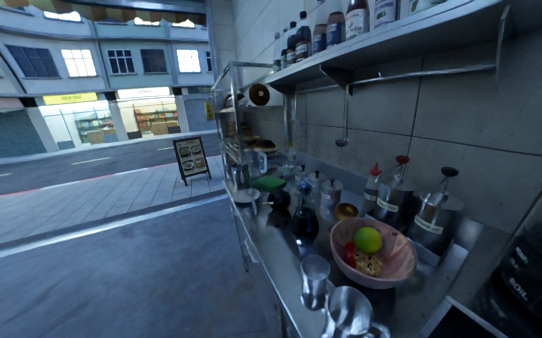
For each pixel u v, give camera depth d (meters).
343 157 0.800
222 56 1.966
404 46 0.358
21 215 2.098
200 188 2.815
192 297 1.086
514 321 0.169
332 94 0.776
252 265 0.857
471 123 0.360
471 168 0.377
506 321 0.169
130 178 3.438
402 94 0.502
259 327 0.908
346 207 0.614
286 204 0.624
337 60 0.500
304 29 0.617
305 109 0.993
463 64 0.346
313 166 1.009
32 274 1.202
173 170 3.813
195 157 2.995
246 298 1.081
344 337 0.225
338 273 0.387
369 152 0.664
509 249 0.211
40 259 1.347
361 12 0.403
